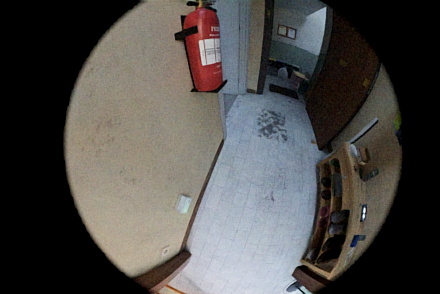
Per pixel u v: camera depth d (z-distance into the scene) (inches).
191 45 6.37
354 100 12.92
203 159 23.84
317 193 25.60
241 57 38.02
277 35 57.42
